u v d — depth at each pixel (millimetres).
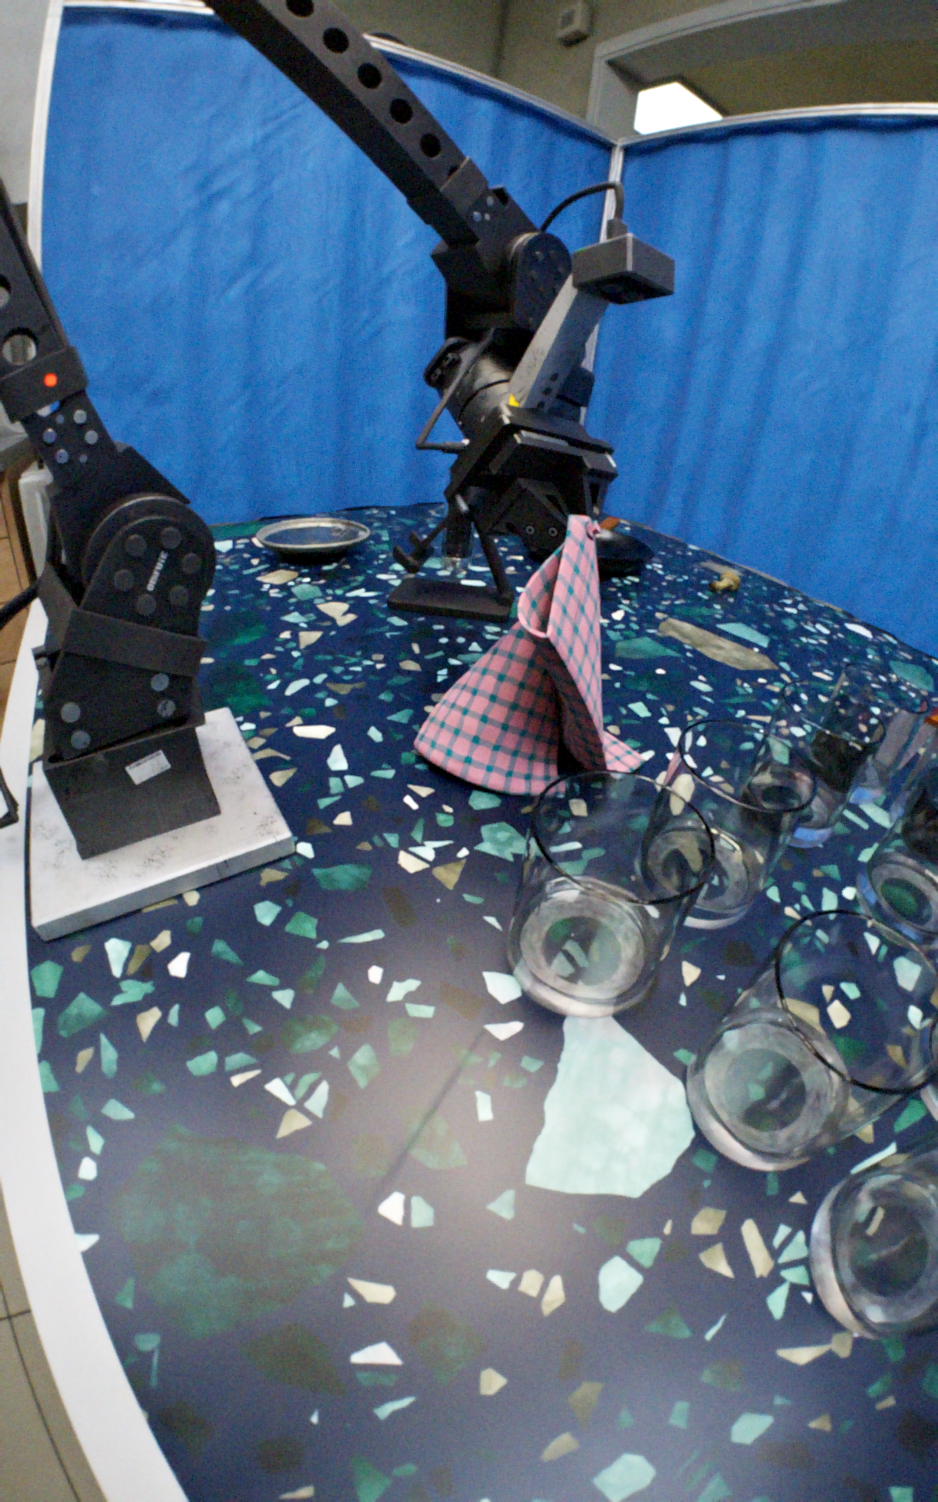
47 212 437
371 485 1056
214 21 360
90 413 182
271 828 305
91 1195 143
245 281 680
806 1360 117
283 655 511
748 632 712
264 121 520
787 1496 73
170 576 231
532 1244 162
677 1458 92
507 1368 122
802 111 526
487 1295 145
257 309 726
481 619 624
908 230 536
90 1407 78
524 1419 106
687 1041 242
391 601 621
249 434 842
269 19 116
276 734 408
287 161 589
